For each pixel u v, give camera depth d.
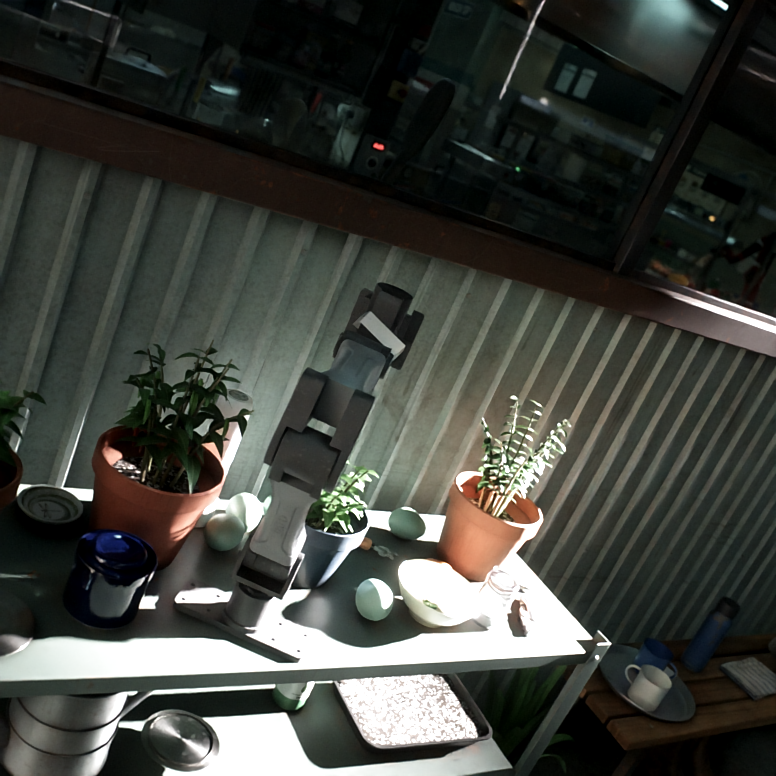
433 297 1.638
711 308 1.996
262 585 1.229
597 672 2.267
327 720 1.642
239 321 1.472
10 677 0.999
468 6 7.050
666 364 2.039
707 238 11.210
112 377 1.412
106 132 1.193
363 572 1.516
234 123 3.945
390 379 1.671
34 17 5.346
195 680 1.138
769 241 7.676
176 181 1.273
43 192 1.221
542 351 1.840
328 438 1.036
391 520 1.655
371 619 1.376
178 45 9.323
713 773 2.838
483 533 1.584
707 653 2.444
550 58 11.571
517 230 1.686
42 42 5.889
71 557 1.239
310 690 1.699
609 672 2.288
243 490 1.653
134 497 1.185
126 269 1.322
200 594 1.265
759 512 2.619
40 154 1.194
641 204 1.820
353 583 1.472
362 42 4.116
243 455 1.612
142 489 1.180
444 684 1.833
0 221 1.209
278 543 1.162
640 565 2.427
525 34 11.218
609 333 1.913
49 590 1.159
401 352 1.296
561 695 1.659
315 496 1.050
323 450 1.021
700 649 2.447
